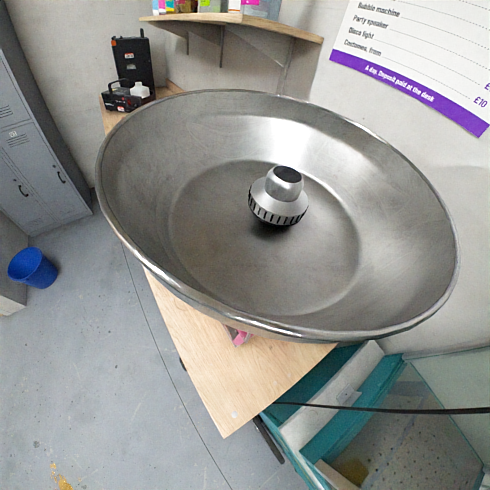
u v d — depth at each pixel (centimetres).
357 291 28.4
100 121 138.0
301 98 54.2
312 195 44.3
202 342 41.8
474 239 31.3
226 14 30.9
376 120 39.8
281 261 32.1
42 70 86.9
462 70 21.9
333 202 44.2
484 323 32.9
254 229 35.1
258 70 62.4
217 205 37.2
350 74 39.3
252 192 32.2
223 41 69.1
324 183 47.0
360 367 50.3
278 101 40.3
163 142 32.3
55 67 90.7
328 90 46.0
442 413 13.9
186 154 37.9
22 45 69.2
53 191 120.9
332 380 47.8
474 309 34.5
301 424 40.4
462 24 18.1
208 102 36.0
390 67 31.5
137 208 24.2
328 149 44.0
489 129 22.8
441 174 33.0
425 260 23.2
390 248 30.7
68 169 125.2
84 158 152.2
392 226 32.7
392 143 39.2
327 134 42.8
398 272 25.6
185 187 38.7
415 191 30.0
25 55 74.2
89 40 91.1
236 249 32.0
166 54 124.3
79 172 154.1
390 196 35.0
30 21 62.8
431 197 26.5
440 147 31.2
